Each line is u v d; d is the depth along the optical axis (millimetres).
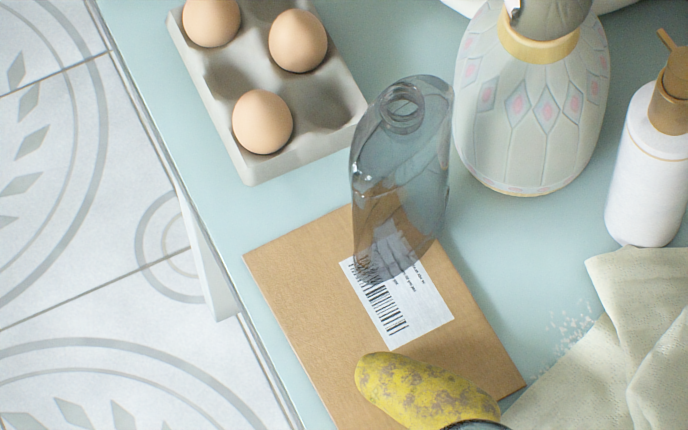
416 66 1232
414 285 1150
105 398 1932
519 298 1149
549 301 1147
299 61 1196
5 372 1948
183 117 1217
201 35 1207
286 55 1193
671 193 1080
